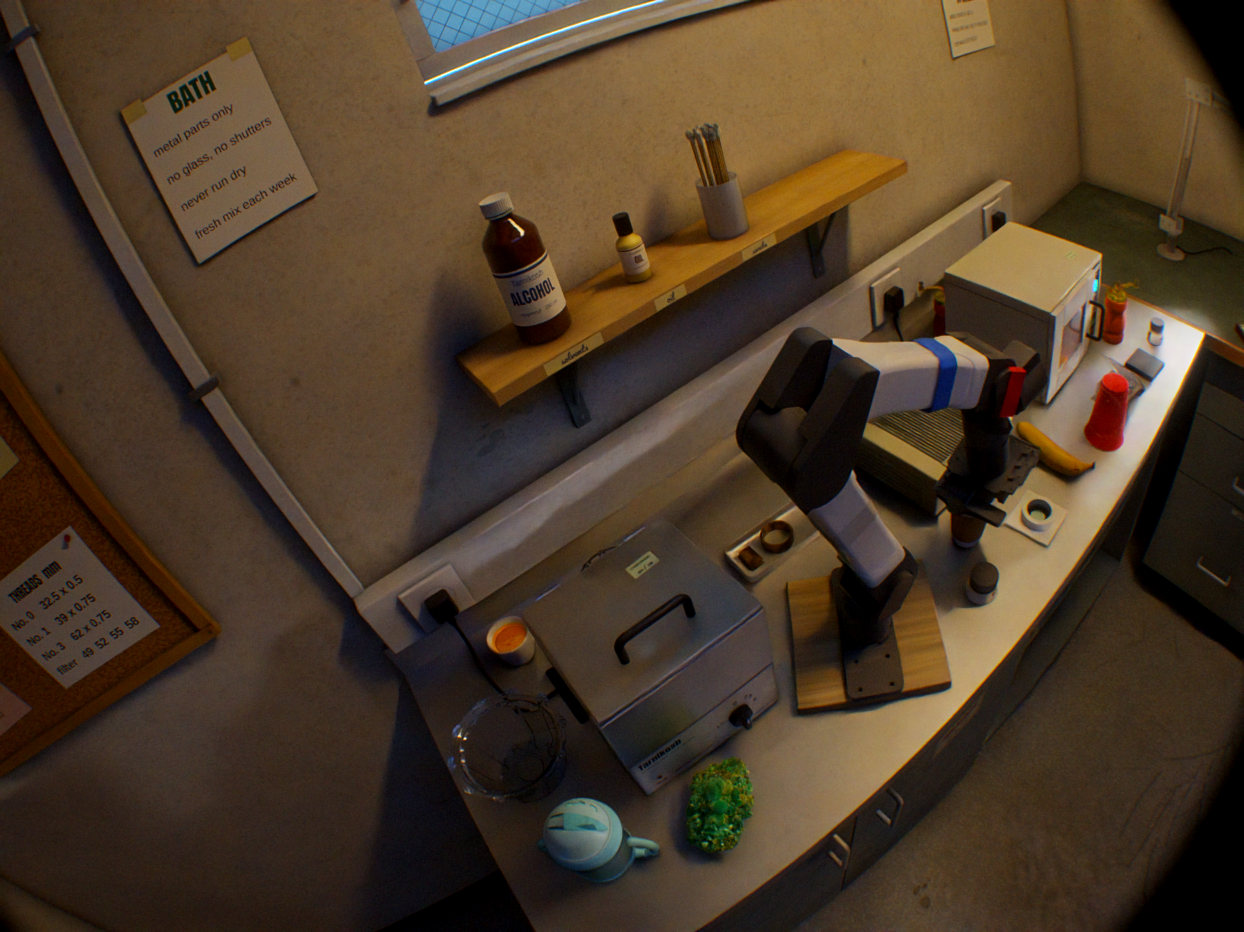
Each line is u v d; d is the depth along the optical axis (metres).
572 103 0.730
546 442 0.926
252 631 0.826
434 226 0.724
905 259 1.067
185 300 0.620
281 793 0.976
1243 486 0.881
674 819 0.678
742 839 0.630
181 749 0.842
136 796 0.832
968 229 1.135
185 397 0.663
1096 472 0.786
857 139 0.959
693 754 0.701
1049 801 1.071
